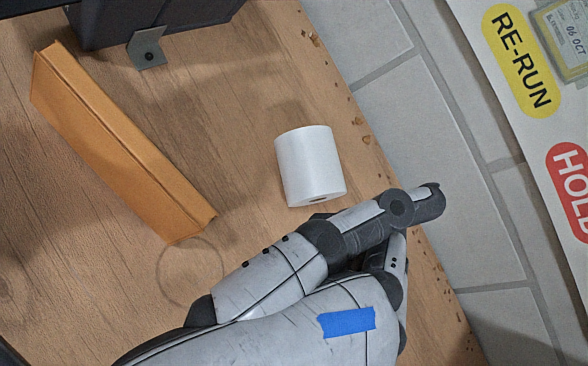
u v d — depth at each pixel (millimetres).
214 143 433
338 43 615
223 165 432
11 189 295
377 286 180
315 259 183
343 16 588
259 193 451
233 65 481
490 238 579
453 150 563
